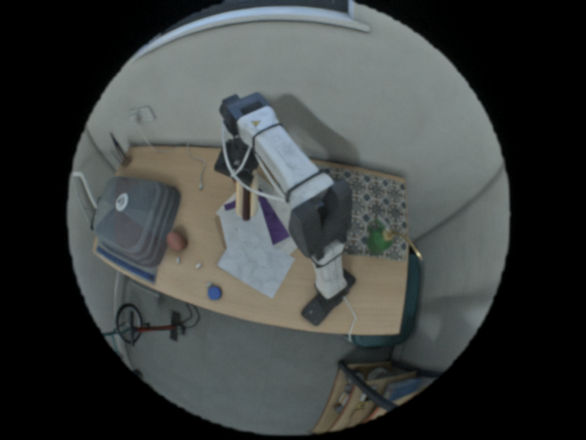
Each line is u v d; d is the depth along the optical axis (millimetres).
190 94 621
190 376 1203
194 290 663
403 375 802
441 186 836
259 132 329
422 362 851
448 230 1076
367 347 1229
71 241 684
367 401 747
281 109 664
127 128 793
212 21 316
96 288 1018
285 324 629
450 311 829
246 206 601
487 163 554
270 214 764
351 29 338
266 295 665
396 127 621
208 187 808
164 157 871
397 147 708
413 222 1249
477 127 435
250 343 1364
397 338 1117
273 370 1281
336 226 352
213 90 605
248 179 529
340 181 306
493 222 607
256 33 394
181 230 742
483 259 655
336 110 625
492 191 626
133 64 399
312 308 639
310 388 1212
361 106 585
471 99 340
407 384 668
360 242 728
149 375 1103
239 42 425
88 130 716
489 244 622
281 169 315
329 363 1300
